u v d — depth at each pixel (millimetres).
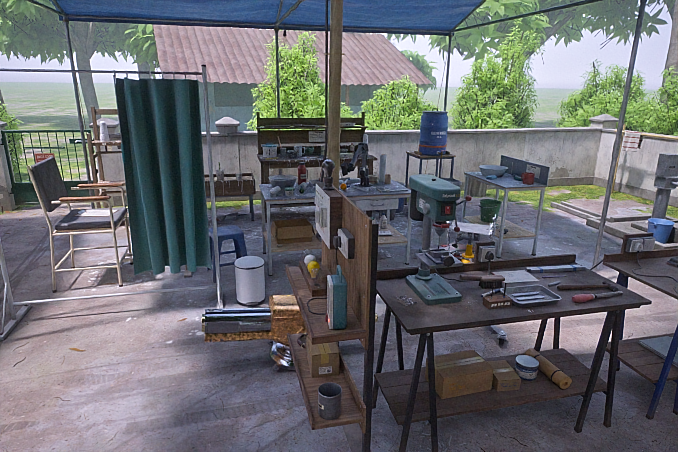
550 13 18825
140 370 3087
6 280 3558
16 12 15664
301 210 7006
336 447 2454
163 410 2715
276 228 4690
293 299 3121
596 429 2608
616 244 5662
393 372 2685
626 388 2965
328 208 2022
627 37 18599
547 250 5424
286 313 3016
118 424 2601
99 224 4155
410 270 2585
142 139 3472
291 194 4503
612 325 2411
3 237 5653
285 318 3024
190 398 2820
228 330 2998
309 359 2192
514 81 9730
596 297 2340
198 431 2556
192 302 4044
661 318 3867
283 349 3167
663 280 2642
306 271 2259
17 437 2502
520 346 3425
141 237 3754
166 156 3518
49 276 4547
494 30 16727
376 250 1710
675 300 4196
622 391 2936
